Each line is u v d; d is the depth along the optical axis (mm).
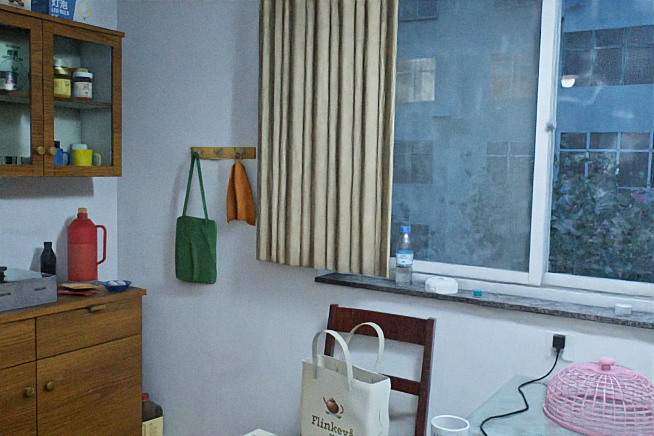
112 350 2654
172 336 2969
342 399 2007
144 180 3015
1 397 2261
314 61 2346
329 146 2314
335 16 2274
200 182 2752
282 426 2642
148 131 2982
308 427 2120
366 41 2204
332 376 2038
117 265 3155
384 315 2312
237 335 2750
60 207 2873
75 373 2510
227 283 2765
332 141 2309
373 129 2214
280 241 2458
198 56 2785
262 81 2464
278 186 2463
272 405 2665
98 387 2607
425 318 2263
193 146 2831
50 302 2460
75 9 2642
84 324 2531
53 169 2518
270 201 2506
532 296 2163
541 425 1643
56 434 2457
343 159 2274
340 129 2276
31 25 2403
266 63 2456
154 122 2957
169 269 2956
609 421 1558
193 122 2823
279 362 2633
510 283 2222
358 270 2287
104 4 2998
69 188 2905
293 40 2366
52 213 2842
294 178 2397
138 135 3021
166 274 2969
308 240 2400
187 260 2822
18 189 2701
